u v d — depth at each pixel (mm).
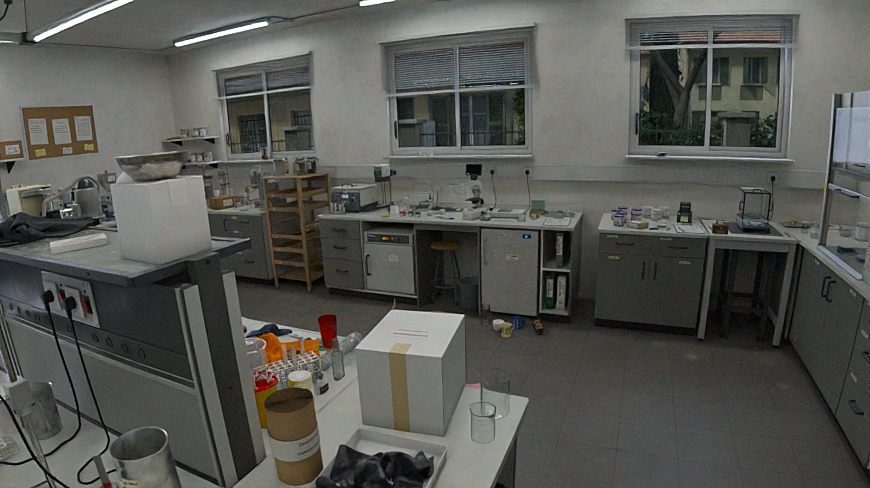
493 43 4577
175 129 6602
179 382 1082
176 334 1038
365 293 5013
